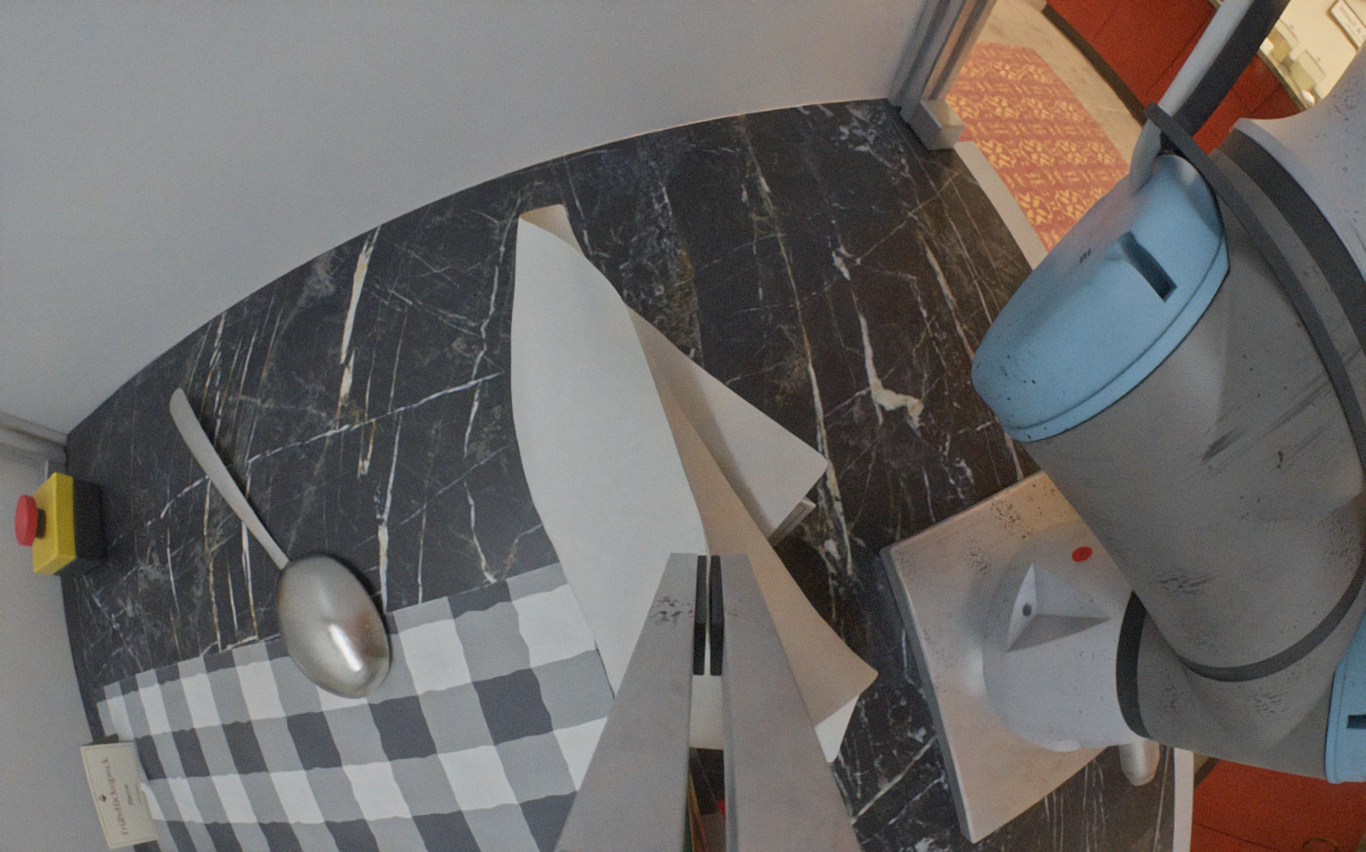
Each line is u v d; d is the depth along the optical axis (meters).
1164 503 0.078
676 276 0.284
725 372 0.272
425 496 0.255
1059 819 0.215
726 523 0.150
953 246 0.295
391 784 0.219
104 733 0.201
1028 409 0.098
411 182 0.270
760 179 0.301
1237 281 0.054
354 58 0.172
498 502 0.255
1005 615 0.214
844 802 0.224
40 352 0.171
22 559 0.182
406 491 0.255
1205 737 0.096
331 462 0.258
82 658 0.214
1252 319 0.052
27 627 0.167
